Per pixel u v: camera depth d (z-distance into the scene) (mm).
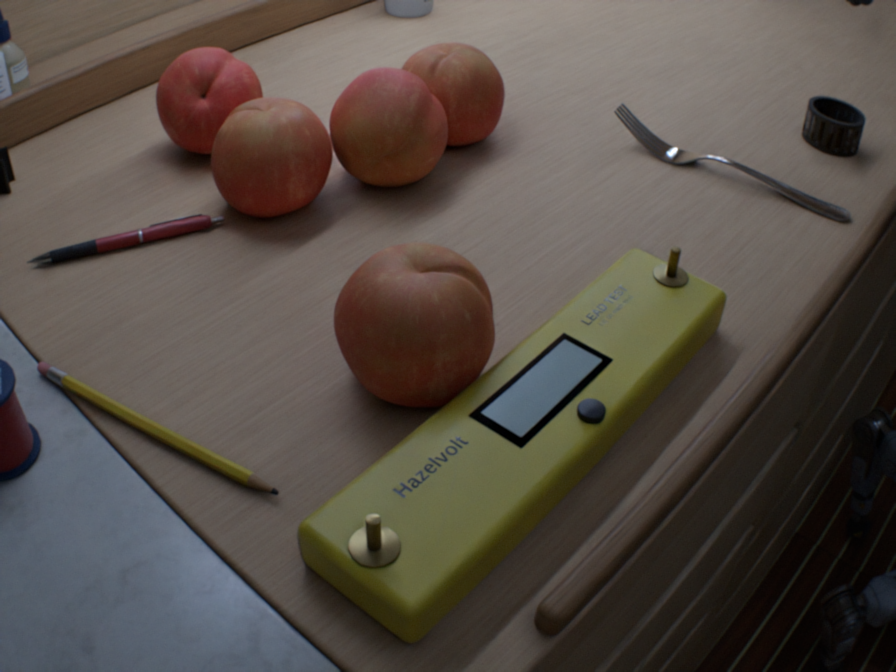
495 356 491
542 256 563
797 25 936
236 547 392
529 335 463
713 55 839
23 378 478
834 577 1357
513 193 622
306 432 448
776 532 1082
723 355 489
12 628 350
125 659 343
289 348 498
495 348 496
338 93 752
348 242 577
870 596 1050
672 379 465
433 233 584
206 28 795
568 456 395
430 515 370
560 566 382
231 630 357
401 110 573
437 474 388
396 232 585
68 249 562
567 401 421
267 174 556
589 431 406
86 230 595
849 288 539
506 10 919
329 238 581
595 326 464
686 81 783
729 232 586
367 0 930
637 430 446
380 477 387
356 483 385
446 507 373
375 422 454
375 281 426
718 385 470
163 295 536
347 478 425
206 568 382
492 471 389
